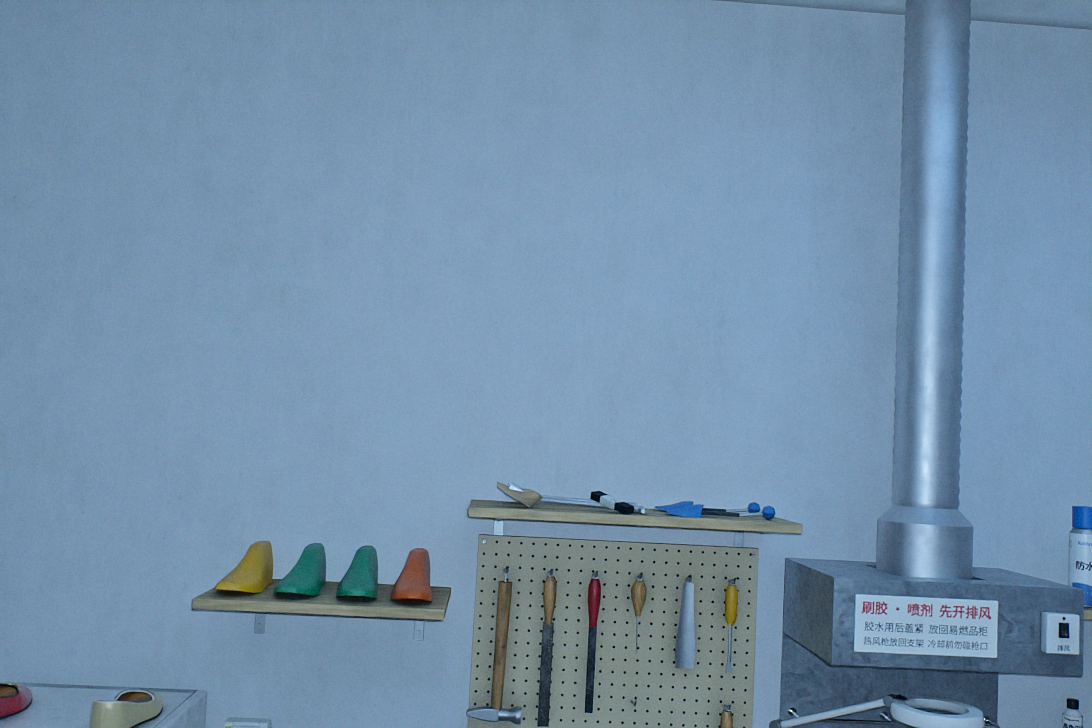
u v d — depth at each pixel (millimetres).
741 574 2054
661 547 2049
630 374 2090
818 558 2083
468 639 2032
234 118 2084
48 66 2071
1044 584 1845
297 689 2007
